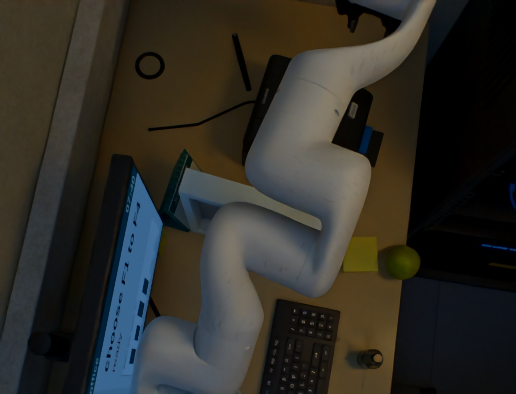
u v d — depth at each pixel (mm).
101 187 1149
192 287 1120
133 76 1195
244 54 1214
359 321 1120
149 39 1212
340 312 1122
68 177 895
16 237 841
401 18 641
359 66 600
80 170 947
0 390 820
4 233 799
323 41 1226
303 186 583
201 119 1184
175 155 1168
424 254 1641
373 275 1138
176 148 1170
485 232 1399
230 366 704
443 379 1845
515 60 879
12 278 849
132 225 781
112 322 752
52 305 913
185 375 715
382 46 594
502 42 944
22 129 805
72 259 1115
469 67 1091
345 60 593
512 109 860
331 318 1103
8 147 771
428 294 1894
